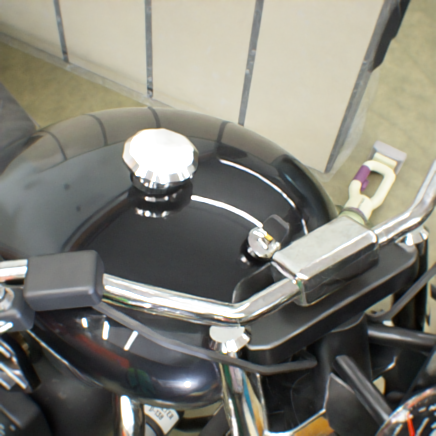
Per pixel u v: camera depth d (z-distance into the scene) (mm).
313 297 678
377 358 818
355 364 730
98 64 2088
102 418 1204
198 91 1962
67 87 2112
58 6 1961
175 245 736
